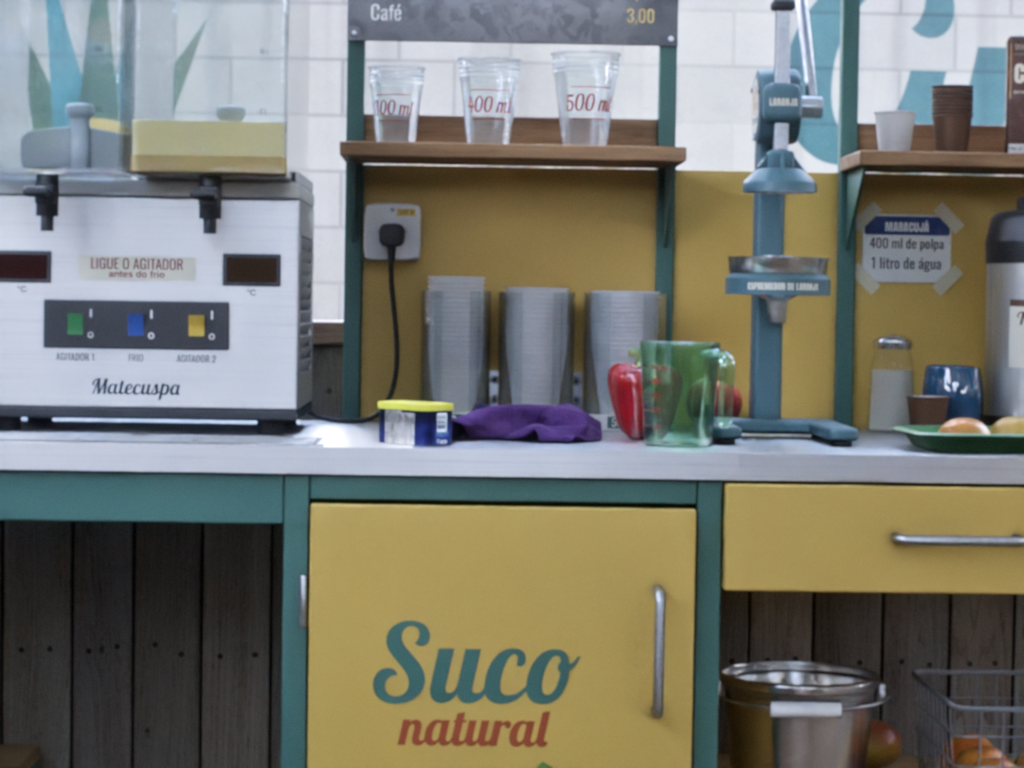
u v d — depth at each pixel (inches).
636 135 131.93
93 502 109.36
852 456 109.55
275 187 116.84
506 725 109.35
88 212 116.71
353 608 109.05
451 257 131.98
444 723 109.30
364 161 129.33
